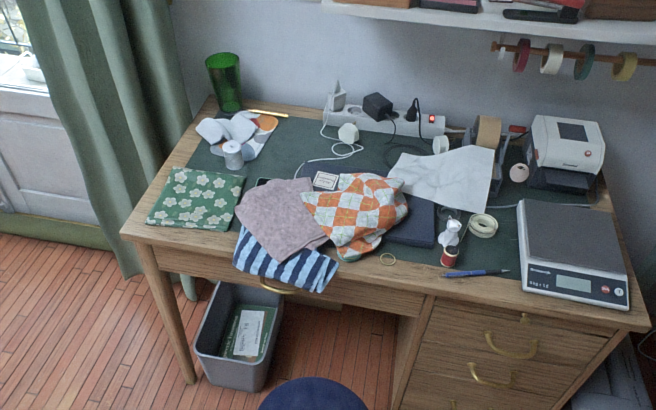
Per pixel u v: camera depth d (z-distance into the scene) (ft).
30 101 5.454
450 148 4.129
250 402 5.165
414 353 3.929
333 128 4.411
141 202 3.714
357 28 4.098
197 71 4.712
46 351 5.534
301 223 3.378
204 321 5.000
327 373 5.400
